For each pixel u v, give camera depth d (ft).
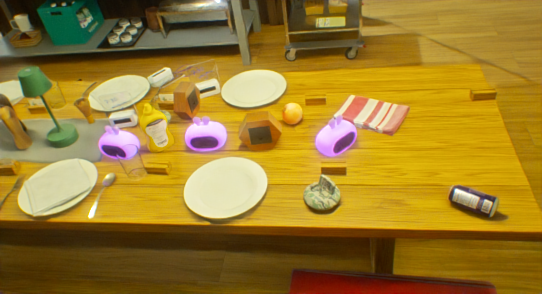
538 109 8.887
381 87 5.863
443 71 5.947
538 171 7.692
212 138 5.186
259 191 4.661
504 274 6.356
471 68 5.913
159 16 11.637
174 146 5.514
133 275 7.197
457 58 10.631
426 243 6.912
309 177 4.801
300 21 11.368
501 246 6.698
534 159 7.910
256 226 4.414
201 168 5.038
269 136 5.108
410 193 4.446
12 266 7.675
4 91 6.993
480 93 5.308
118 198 4.954
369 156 4.920
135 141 5.352
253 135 5.093
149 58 12.727
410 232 4.162
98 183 5.189
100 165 5.430
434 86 5.724
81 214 4.844
